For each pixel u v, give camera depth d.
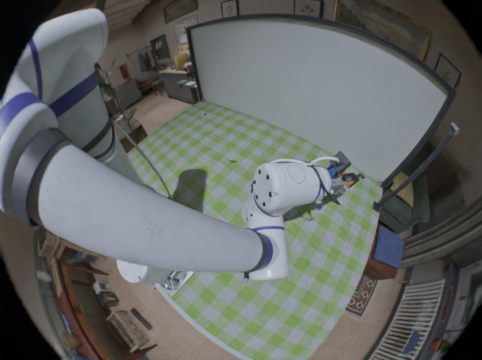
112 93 1.007
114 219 0.081
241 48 0.767
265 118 1.147
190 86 1.703
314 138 0.987
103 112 0.153
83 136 0.123
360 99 0.585
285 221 0.715
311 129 0.951
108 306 0.671
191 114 1.291
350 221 0.691
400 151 0.577
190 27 0.742
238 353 0.344
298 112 0.920
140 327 0.710
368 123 0.641
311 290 0.515
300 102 0.855
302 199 0.294
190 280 0.550
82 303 0.420
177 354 0.605
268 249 0.269
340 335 0.702
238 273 0.579
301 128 1.001
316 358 0.582
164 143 1.068
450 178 0.687
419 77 0.257
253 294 0.523
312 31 0.463
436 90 0.213
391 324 0.506
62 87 0.051
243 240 0.216
